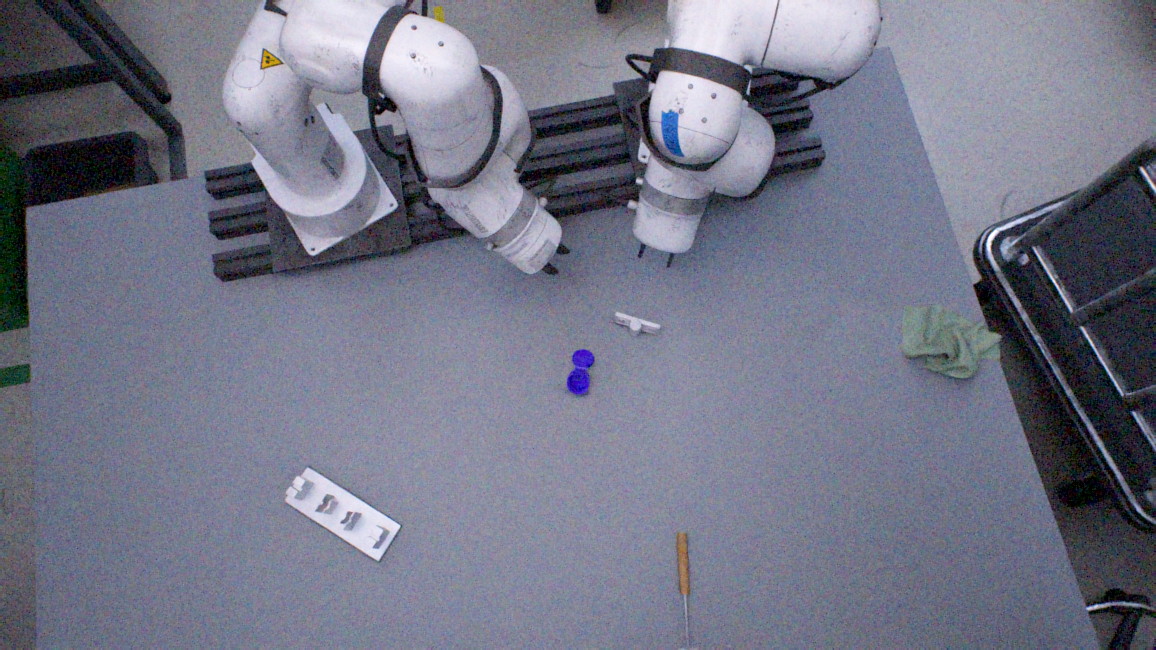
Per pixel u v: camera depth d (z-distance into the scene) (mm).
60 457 1048
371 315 1095
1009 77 2156
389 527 1013
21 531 1867
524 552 1012
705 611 992
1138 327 1671
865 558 1007
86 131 2136
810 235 1120
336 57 672
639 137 1121
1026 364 1951
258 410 1062
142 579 1007
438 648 983
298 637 988
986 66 2166
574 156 1121
